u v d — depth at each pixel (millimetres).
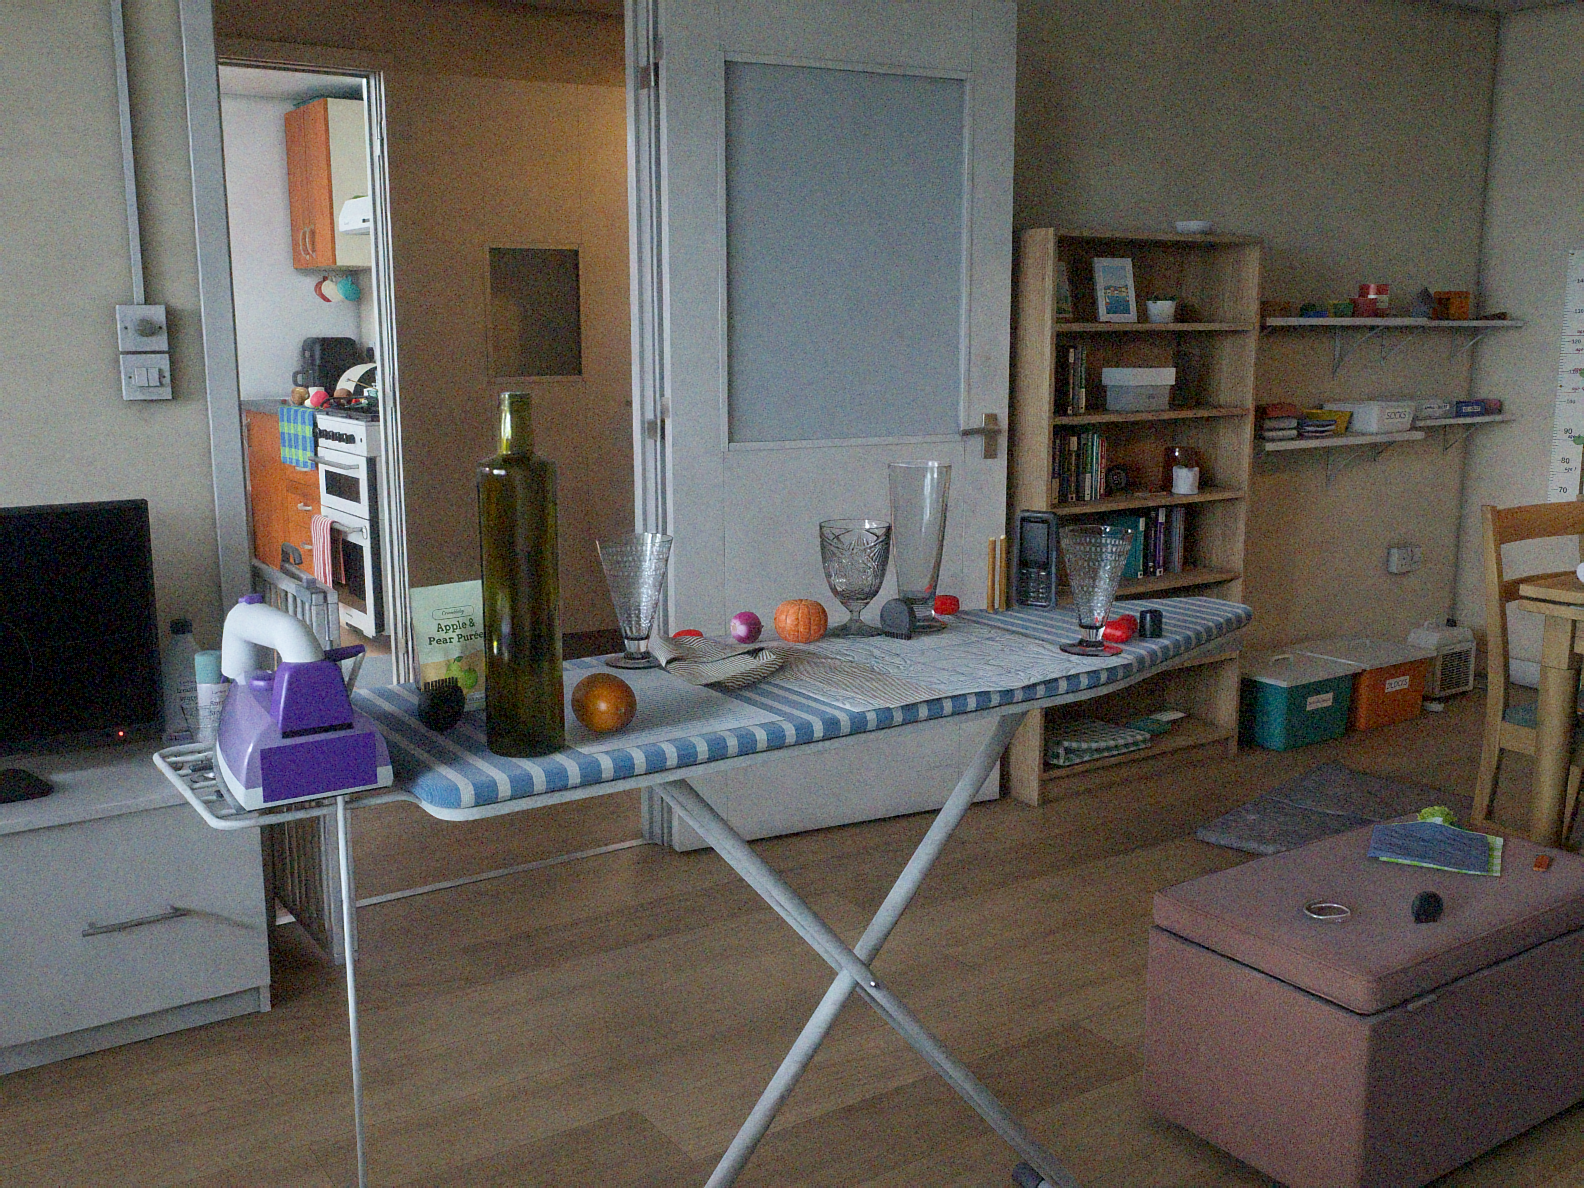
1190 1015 2290
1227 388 4272
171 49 2797
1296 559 4909
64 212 2737
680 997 2849
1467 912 2233
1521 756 4411
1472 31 5026
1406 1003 2088
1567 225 4982
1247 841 3613
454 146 4735
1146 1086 2384
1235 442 4268
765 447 3531
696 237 3375
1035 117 4005
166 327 2840
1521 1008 2251
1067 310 3926
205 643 2990
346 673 5455
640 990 2879
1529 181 5073
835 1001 1718
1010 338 3863
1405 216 4968
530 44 4944
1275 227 4612
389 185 4667
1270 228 4600
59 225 2735
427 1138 2359
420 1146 2336
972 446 3790
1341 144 4730
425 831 3780
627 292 5063
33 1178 2251
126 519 2675
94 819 2554
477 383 4887
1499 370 5229
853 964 1689
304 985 2904
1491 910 2244
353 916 2877
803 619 1740
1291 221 4650
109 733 2712
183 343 2884
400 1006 2814
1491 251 5209
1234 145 4455
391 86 4623
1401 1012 2065
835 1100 2472
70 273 2757
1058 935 3133
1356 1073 2047
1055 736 4148
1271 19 4466
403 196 4691
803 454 3581
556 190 4901
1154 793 4072
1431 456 5250
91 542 2648
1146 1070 2381
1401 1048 2079
